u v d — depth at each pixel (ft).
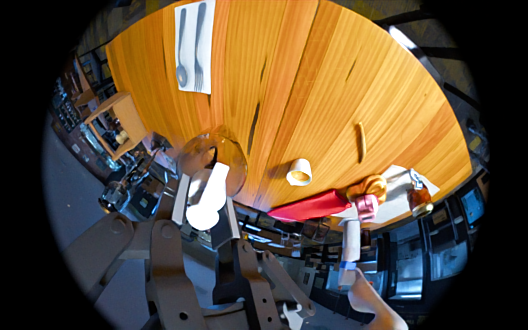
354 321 3.920
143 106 1.102
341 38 0.361
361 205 0.936
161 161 2.286
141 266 5.329
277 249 13.457
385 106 0.509
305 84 0.619
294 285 0.183
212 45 0.537
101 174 14.545
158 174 13.948
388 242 7.086
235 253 0.179
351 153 0.856
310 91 0.640
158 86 0.837
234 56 0.582
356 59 0.410
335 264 11.468
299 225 3.514
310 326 4.570
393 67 0.333
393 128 0.571
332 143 0.855
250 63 0.602
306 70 0.556
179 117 1.097
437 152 0.444
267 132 0.965
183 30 0.430
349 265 1.231
